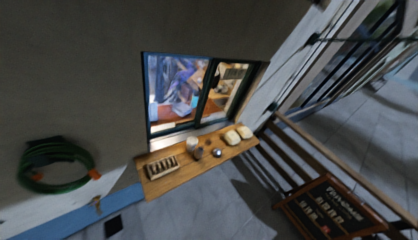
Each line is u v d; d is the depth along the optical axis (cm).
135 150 91.4
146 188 83.4
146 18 47.0
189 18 54.5
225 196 186.8
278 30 88.3
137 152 94.1
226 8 59.9
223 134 131.7
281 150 214.7
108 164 86.3
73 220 107.8
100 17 40.9
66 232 114.4
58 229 104.8
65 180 76.0
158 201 160.8
